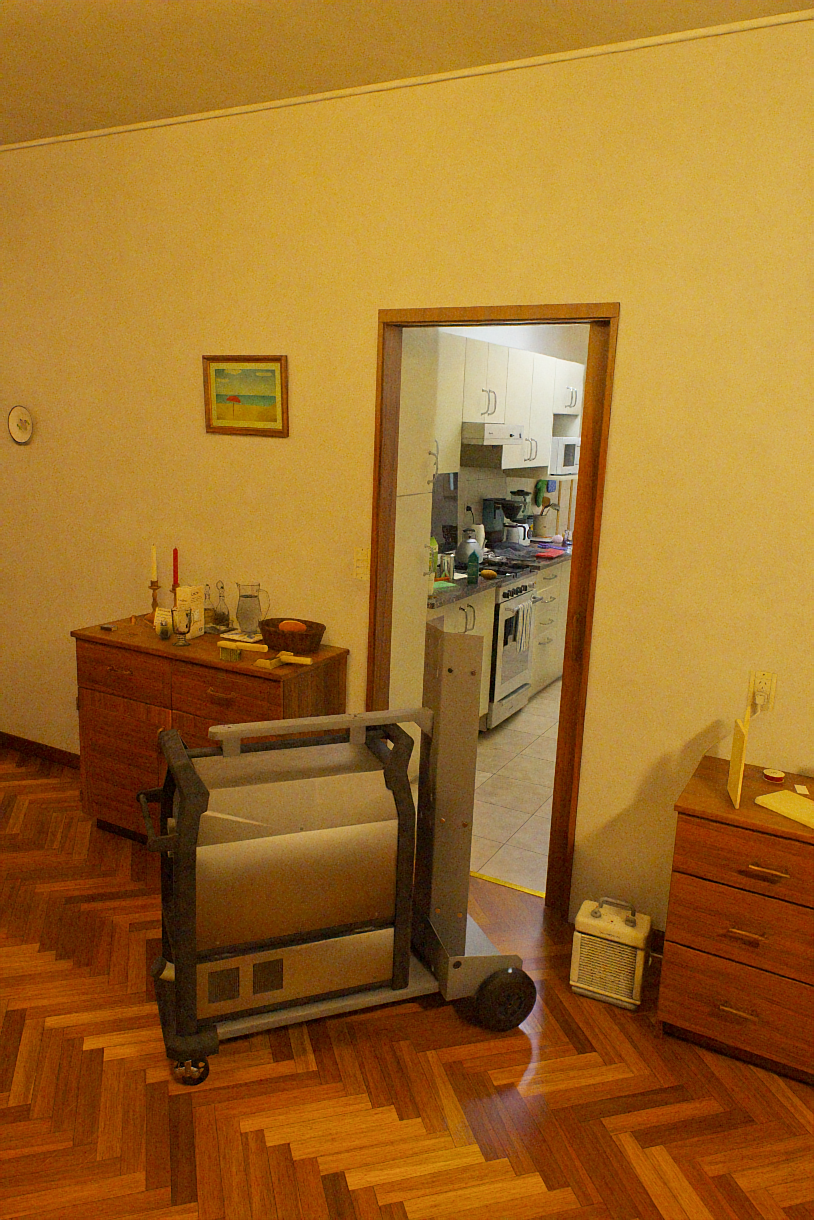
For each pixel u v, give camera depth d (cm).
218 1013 229.0
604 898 271.0
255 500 347.1
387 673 341.9
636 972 261.3
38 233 380.8
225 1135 212.8
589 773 297.1
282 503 341.0
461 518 560.8
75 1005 256.7
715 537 265.2
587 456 284.2
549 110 268.9
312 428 328.8
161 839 213.9
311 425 328.8
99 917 301.4
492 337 565.7
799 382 247.7
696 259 255.5
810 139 237.2
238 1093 226.0
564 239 272.8
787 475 252.9
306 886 231.0
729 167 247.6
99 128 352.1
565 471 604.6
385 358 309.7
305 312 322.2
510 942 296.1
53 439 396.8
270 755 243.0
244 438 344.9
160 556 376.6
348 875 235.0
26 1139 209.6
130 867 334.9
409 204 295.8
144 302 358.4
